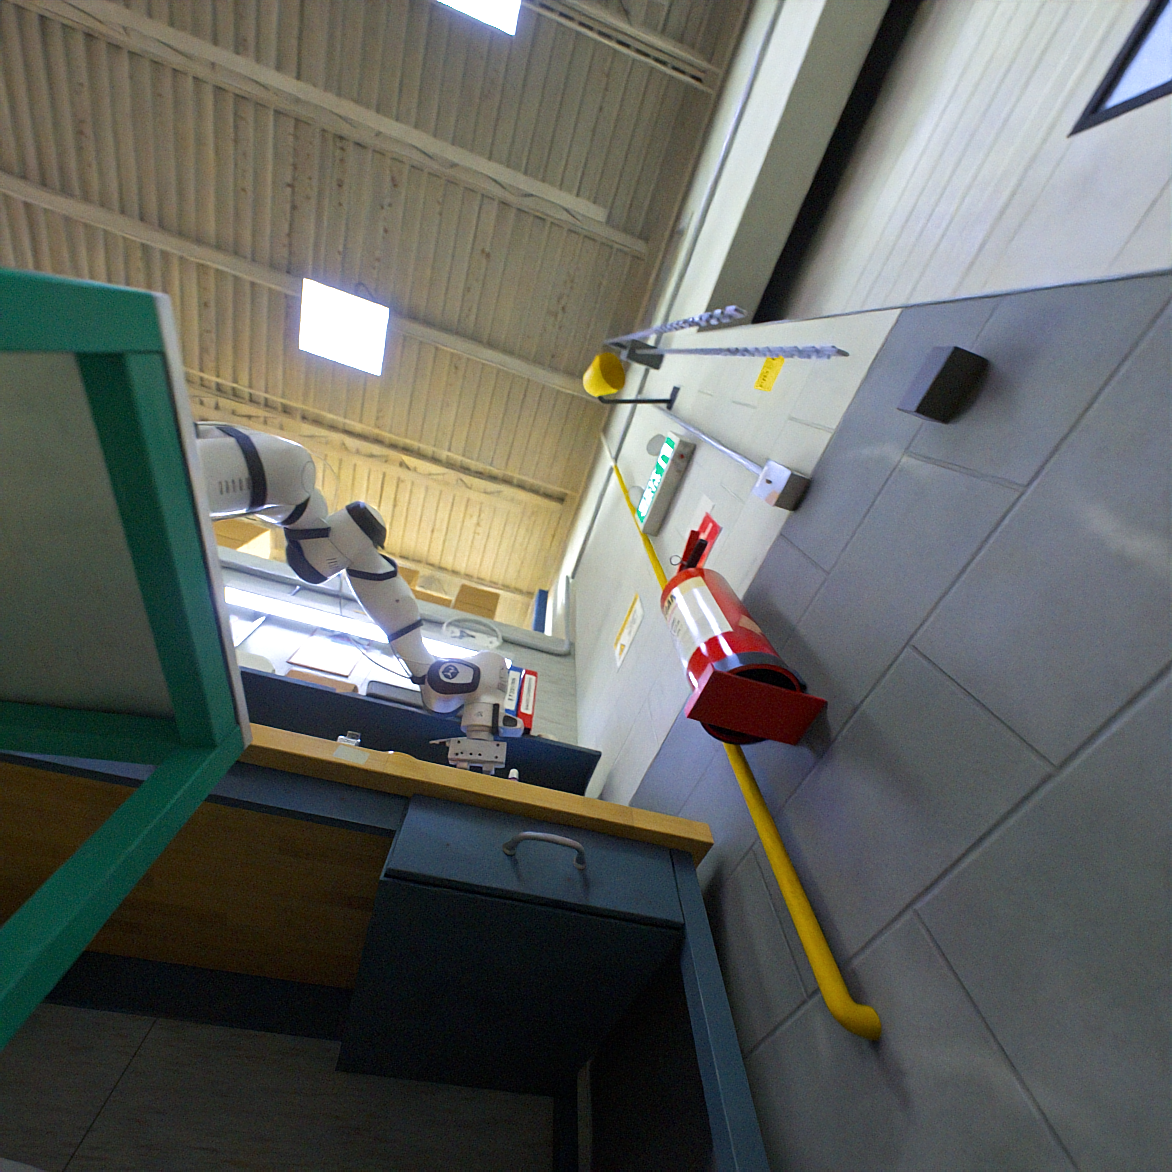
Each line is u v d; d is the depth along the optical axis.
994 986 0.407
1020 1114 0.369
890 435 0.714
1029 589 0.468
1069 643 0.423
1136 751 0.363
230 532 3.493
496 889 0.659
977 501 0.547
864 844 0.565
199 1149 0.835
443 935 0.698
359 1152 0.888
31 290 0.272
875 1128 0.467
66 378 0.377
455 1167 0.909
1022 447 0.514
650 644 1.476
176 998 0.924
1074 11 0.969
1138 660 0.376
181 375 0.387
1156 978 0.323
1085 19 0.938
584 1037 0.848
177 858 0.818
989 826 0.444
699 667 0.727
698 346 1.903
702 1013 0.614
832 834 0.614
